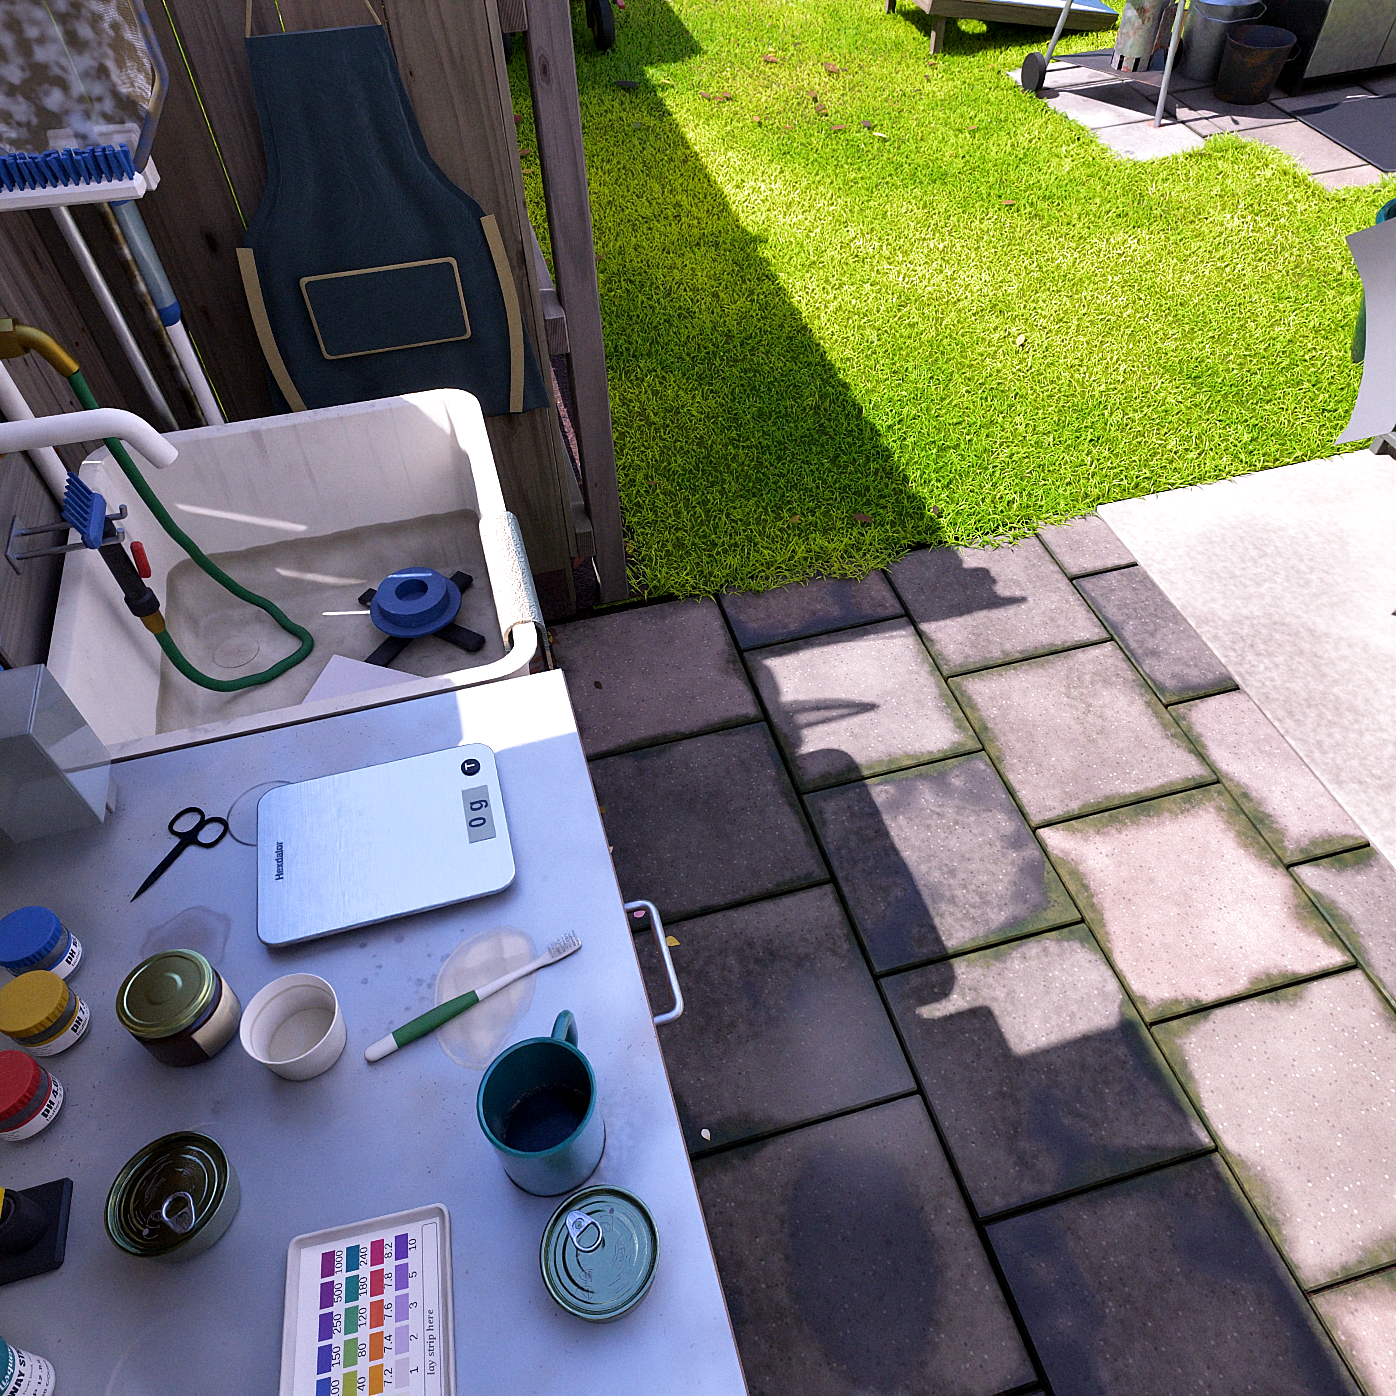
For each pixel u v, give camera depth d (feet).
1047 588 8.011
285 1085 2.730
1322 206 11.778
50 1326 2.397
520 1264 2.450
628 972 2.912
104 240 5.199
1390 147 12.705
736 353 10.196
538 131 5.514
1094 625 7.748
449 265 5.531
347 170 5.107
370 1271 2.435
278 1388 2.308
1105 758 6.954
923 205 12.133
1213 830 6.582
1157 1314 4.898
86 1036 2.829
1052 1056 5.673
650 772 6.948
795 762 6.980
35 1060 2.790
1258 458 8.944
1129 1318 4.888
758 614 7.889
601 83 14.562
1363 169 12.398
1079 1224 5.141
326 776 3.298
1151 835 6.565
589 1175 2.547
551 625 7.931
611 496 7.257
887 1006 5.887
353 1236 2.484
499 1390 2.295
